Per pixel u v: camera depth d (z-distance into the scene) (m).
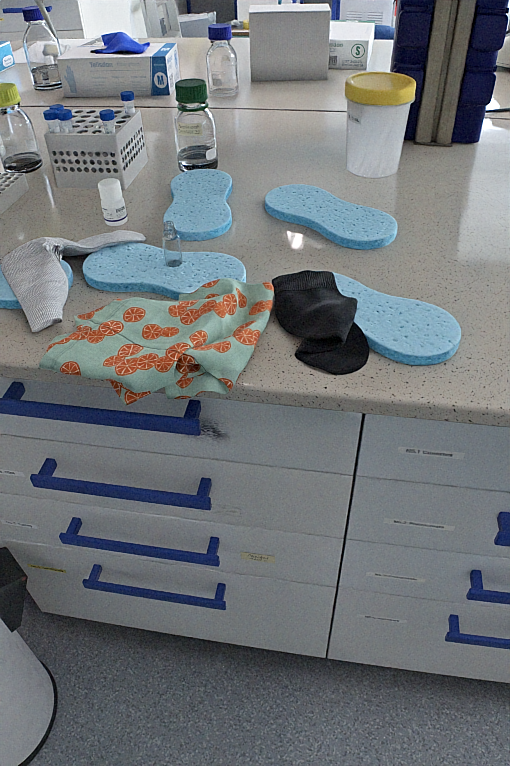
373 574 0.876
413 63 0.968
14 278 0.707
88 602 1.138
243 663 1.241
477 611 0.906
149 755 1.111
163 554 0.859
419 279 0.720
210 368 0.584
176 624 1.138
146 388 0.573
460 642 0.903
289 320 0.646
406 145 1.046
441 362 0.604
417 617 0.951
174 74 1.337
